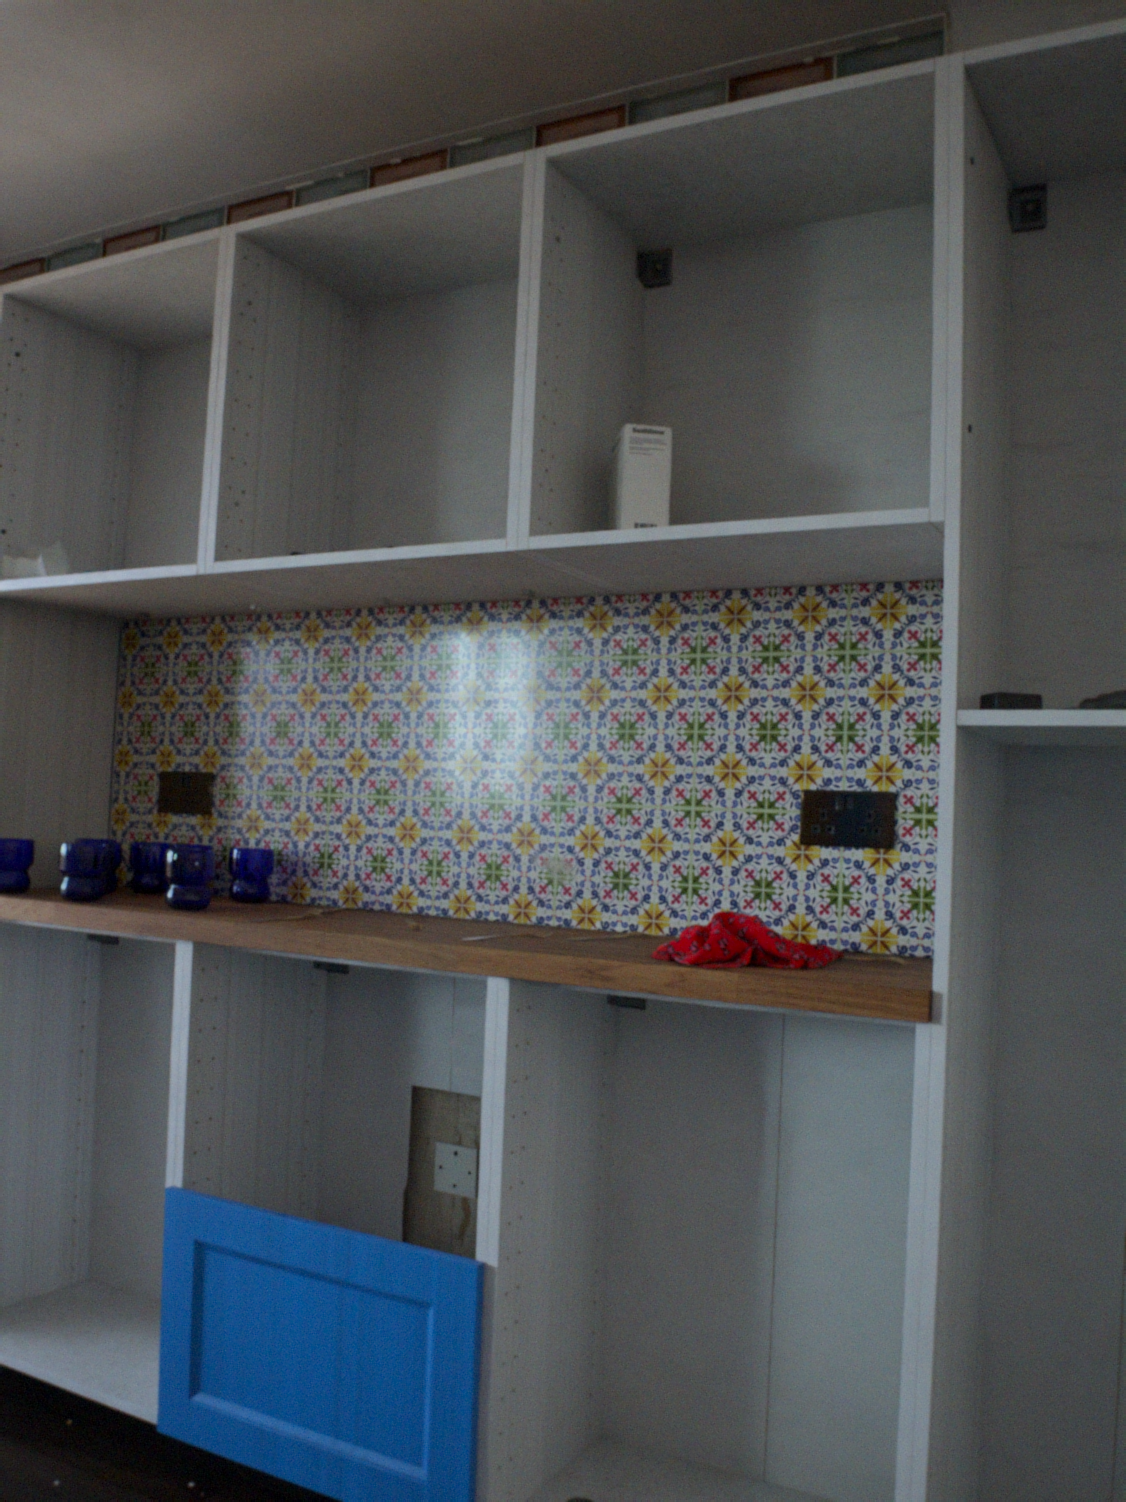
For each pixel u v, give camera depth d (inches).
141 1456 82.30
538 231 72.57
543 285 72.64
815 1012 64.50
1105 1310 67.40
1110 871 68.87
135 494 106.17
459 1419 69.06
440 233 83.07
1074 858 69.80
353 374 95.19
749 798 79.73
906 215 76.54
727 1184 77.99
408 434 93.12
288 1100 89.74
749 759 79.89
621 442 73.40
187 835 101.80
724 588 80.98
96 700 104.76
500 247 84.87
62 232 113.23
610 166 73.44
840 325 78.11
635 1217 80.72
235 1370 77.14
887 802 75.39
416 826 91.39
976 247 63.96
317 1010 92.49
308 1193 91.69
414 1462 70.66
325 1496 78.74
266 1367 76.02
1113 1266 67.38
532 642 87.84
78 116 93.23
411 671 92.47
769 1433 75.65
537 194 72.77
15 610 97.61
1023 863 71.07
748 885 79.39
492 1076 70.41
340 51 84.27
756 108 66.62
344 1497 72.34
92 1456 81.84
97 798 104.97
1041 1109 69.72
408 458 92.97
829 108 66.17
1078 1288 68.13
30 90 89.68
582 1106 78.08
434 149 96.63
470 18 80.17
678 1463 77.48
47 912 87.30
